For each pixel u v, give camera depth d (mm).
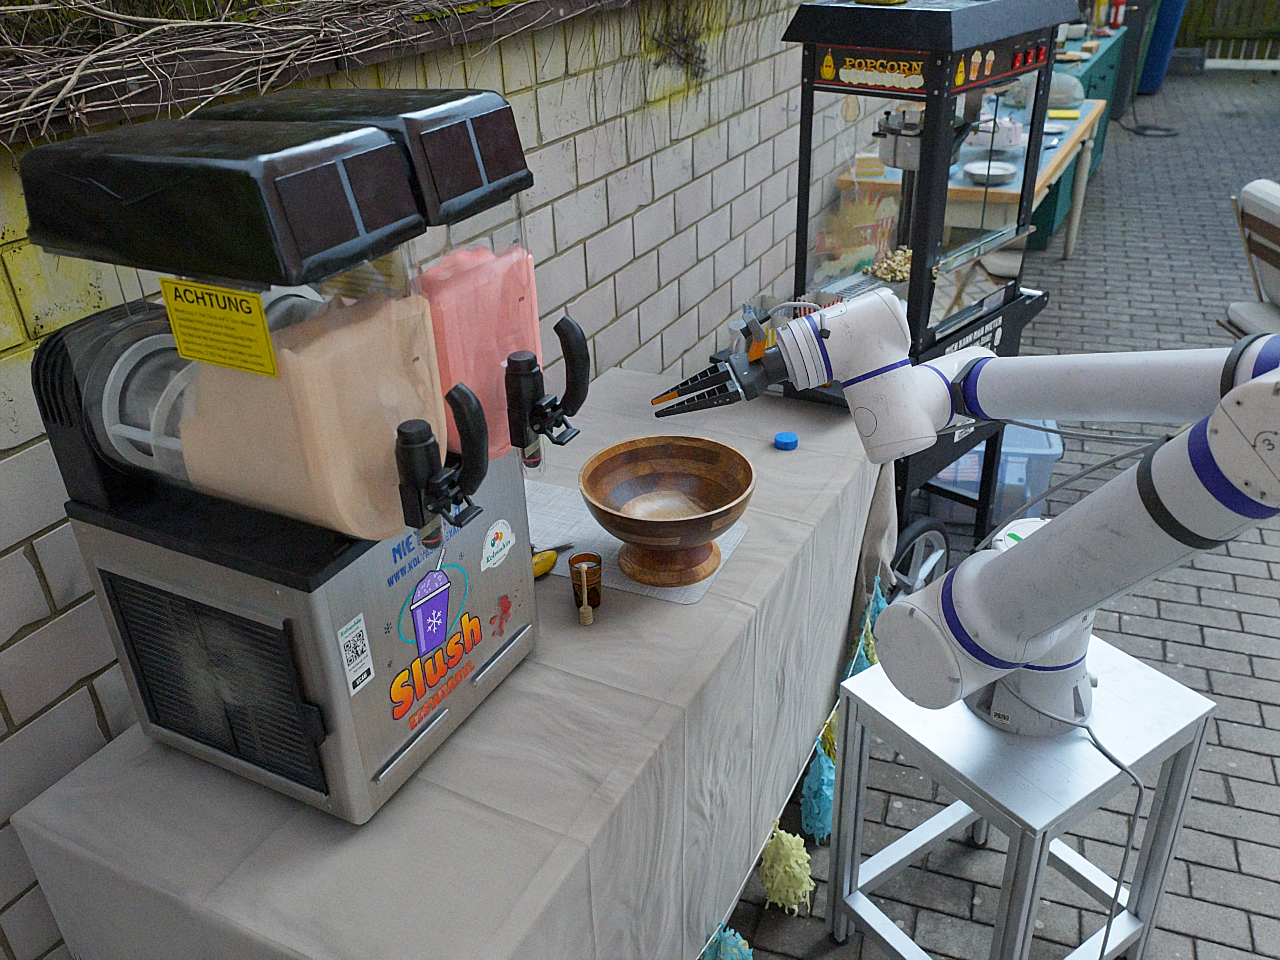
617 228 2726
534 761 1458
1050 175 4049
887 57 2225
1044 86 2485
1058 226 5740
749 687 1805
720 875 1891
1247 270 5240
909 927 2074
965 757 1608
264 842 1354
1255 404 994
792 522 1970
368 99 1220
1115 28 6524
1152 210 6185
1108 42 6068
